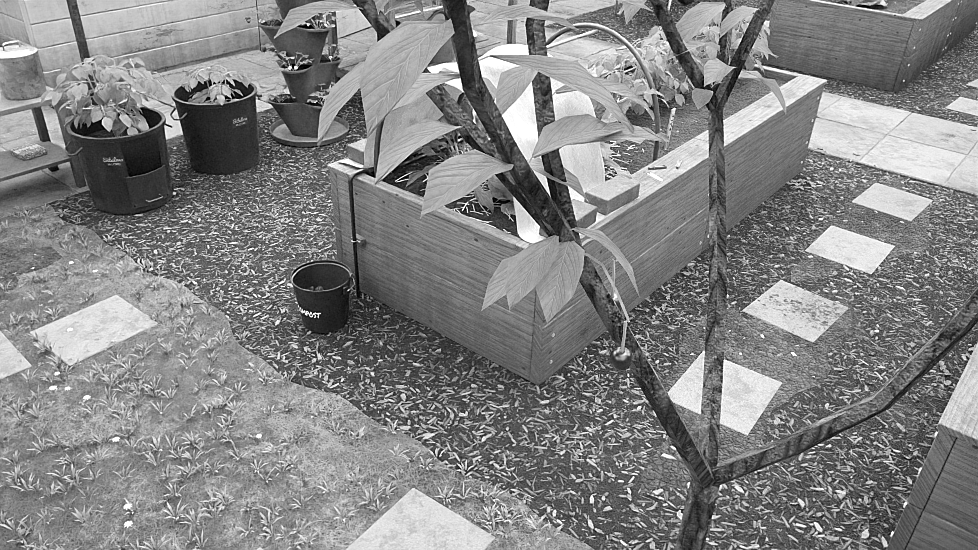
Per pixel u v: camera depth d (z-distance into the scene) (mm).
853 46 5497
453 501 2191
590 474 2294
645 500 2216
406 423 2452
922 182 4151
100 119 3329
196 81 3741
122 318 2879
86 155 3406
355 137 4438
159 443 2346
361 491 2211
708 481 990
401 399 2549
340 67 4746
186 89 3796
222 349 2744
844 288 3218
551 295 618
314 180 3939
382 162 584
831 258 3422
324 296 2735
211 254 3292
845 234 3617
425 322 2888
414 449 2358
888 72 5420
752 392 2631
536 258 634
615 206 2627
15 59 3391
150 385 2569
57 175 3892
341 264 2882
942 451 1807
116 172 3436
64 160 3679
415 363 2700
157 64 5244
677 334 2906
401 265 2845
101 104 3389
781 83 4018
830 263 3389
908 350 2865
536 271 624
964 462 1784
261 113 4714
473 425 2455
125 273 3145
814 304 3104
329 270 2908
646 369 760
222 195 3764
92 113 3352
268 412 2471
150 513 2122
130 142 3391
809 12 5594
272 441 2368
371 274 2987
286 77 4124
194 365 2664
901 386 838
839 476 2318
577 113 2671
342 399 2540
